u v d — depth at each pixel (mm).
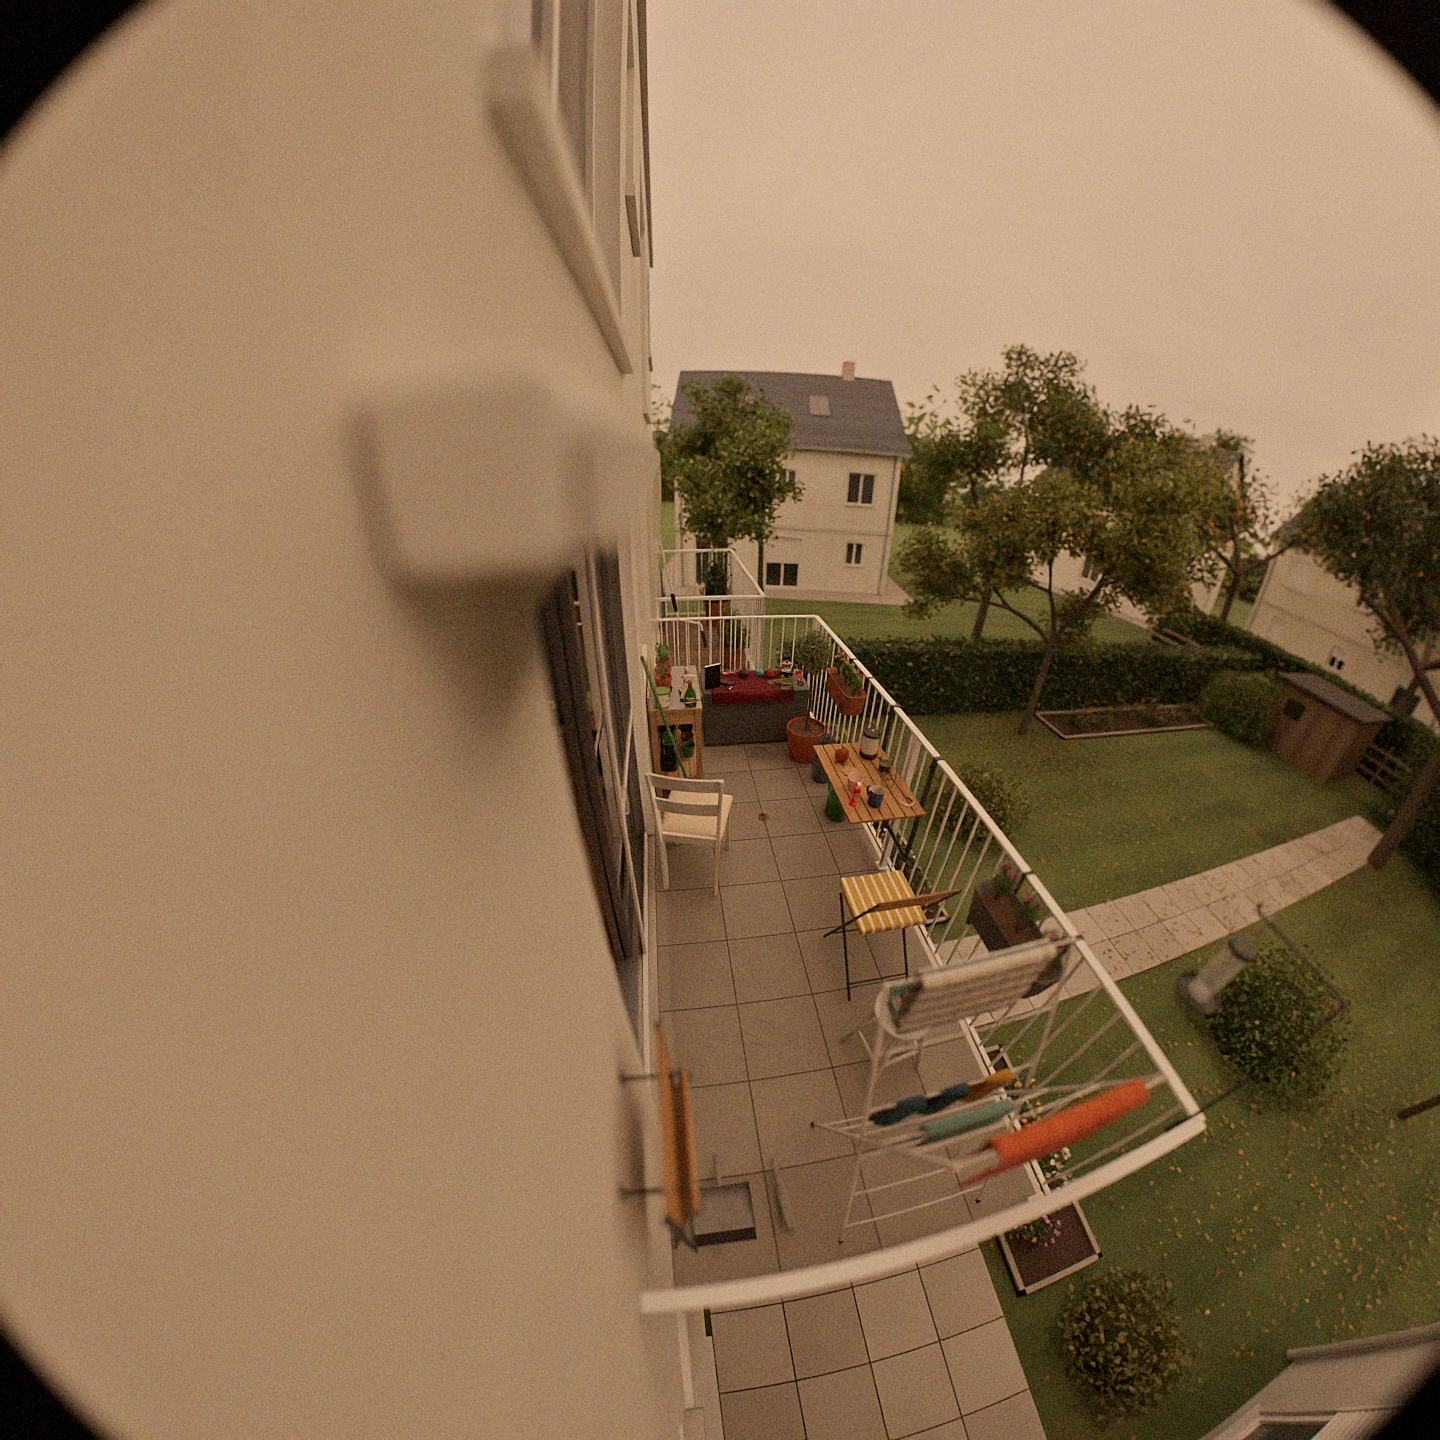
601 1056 778
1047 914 1586
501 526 245
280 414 152
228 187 88
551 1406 246
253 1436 53
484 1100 314
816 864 3139
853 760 2873
